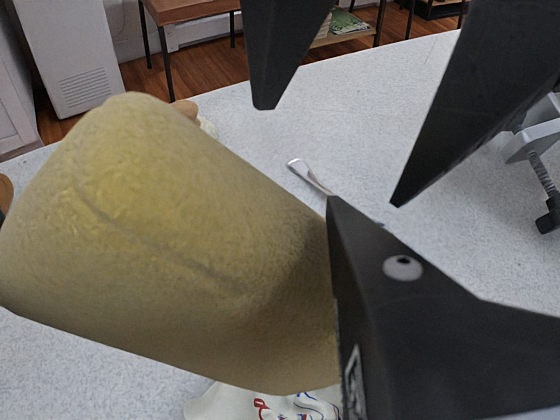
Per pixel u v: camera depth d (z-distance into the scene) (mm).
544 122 342
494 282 324
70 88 1544
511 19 53
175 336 85
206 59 1951
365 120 460
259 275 74
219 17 1964
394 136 443
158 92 1767
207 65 1914
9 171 405
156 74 1866
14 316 297
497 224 364
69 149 61
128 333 84
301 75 520
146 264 65
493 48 57
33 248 66
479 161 420
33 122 1416
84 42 1447
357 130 448
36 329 292
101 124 61
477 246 348
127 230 59
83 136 62
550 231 338
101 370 274
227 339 86
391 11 2380
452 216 370
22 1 1221
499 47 56
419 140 74
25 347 281
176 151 64
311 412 247
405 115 469
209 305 76
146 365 278
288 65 101
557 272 328
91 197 57
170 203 62
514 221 367
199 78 1839
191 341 87
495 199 385
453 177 403
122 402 260
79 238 60
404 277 59
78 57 1475
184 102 399
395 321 50
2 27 1293
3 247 74
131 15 1811
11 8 1500
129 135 60
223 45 2045
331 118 462
